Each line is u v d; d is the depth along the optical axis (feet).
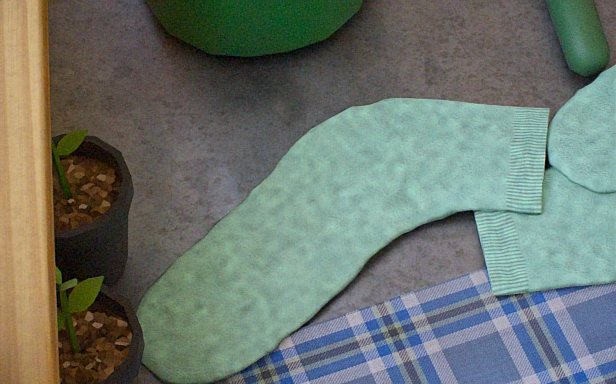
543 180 3.058
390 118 3.160
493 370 2.837
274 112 3.212
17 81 2.454
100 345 2.700
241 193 3.102
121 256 2.954
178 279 2.971
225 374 2.841
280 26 3.188
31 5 2.544
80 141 2.806
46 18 2.573
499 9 3.340
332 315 2.934
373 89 3.234
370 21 3.339
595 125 3.108
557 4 3.249
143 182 3.129
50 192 2.365
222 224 3.038
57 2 3.416
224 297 2.943
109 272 2.950
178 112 3.225
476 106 3.168
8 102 2.431
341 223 3.020
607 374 2.820
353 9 3.276
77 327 2.729
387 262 2.994
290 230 3.022
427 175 3.073
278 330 2.886
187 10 3.179
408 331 2.892
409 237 3.024
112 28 3.365
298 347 2.885
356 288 2.965
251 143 3.171
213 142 3.177
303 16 3.189
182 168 3.144
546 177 3.061
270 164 3.139
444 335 2.883
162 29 3.356
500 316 2.900
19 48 2.493
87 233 2.808
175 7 3.198
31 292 2.231
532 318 2.894
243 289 2.952
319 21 3.214
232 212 3.052
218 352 2.865
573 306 2.904
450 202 3.027
